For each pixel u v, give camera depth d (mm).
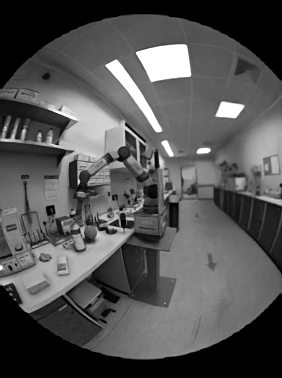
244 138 1989
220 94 1004
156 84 1074
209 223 2606
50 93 467
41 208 592
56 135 705
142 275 1145
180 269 1193
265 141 1097
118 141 1333
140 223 740
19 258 160
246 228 1561
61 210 789
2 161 228
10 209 239
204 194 5826
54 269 286
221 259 1138
